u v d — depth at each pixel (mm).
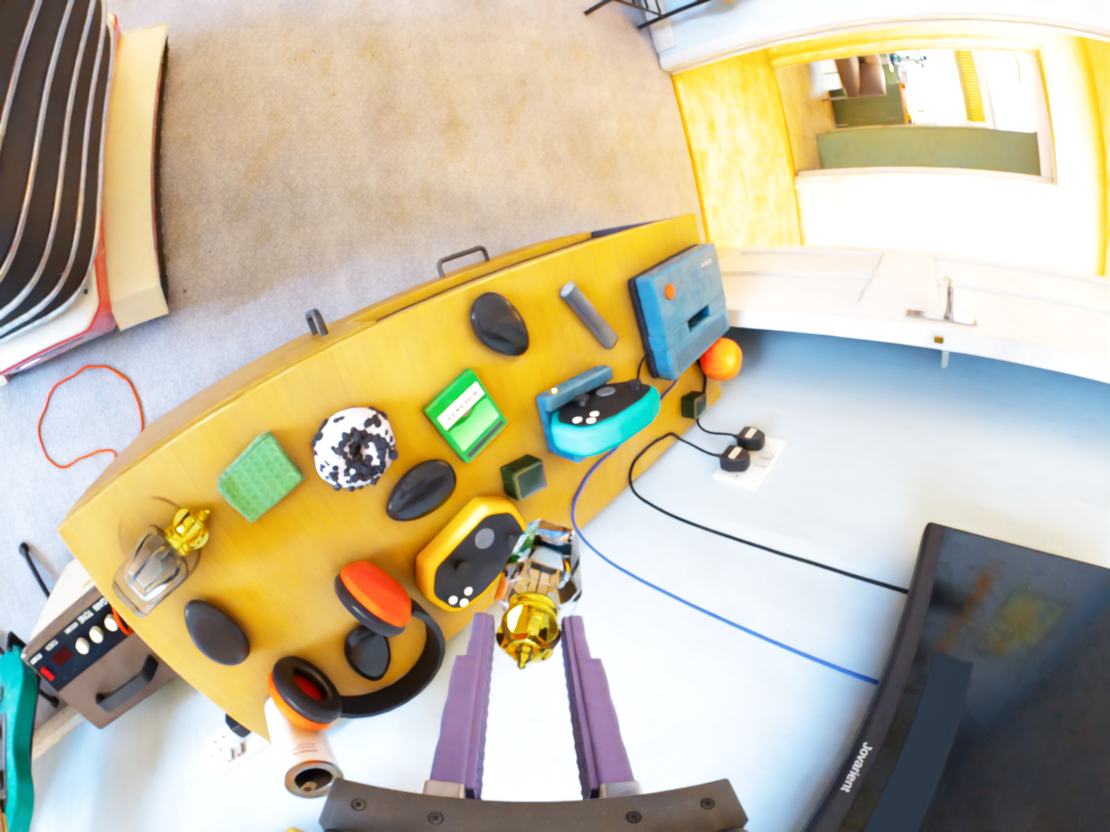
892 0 621
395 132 773
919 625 273
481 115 909
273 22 470
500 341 441
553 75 1023
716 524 593
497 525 457
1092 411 421
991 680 187
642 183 1384
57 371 343
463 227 959
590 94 1136
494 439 482
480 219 987
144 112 294
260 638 303
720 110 1694
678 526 612
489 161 962
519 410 501
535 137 1039
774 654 384
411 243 875
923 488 502
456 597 429
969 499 443
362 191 762
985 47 976
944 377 726
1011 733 137
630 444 666
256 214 612
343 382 348
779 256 1340
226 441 274
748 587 477
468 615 494
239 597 288
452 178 905
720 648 414
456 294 415
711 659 405
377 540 394
